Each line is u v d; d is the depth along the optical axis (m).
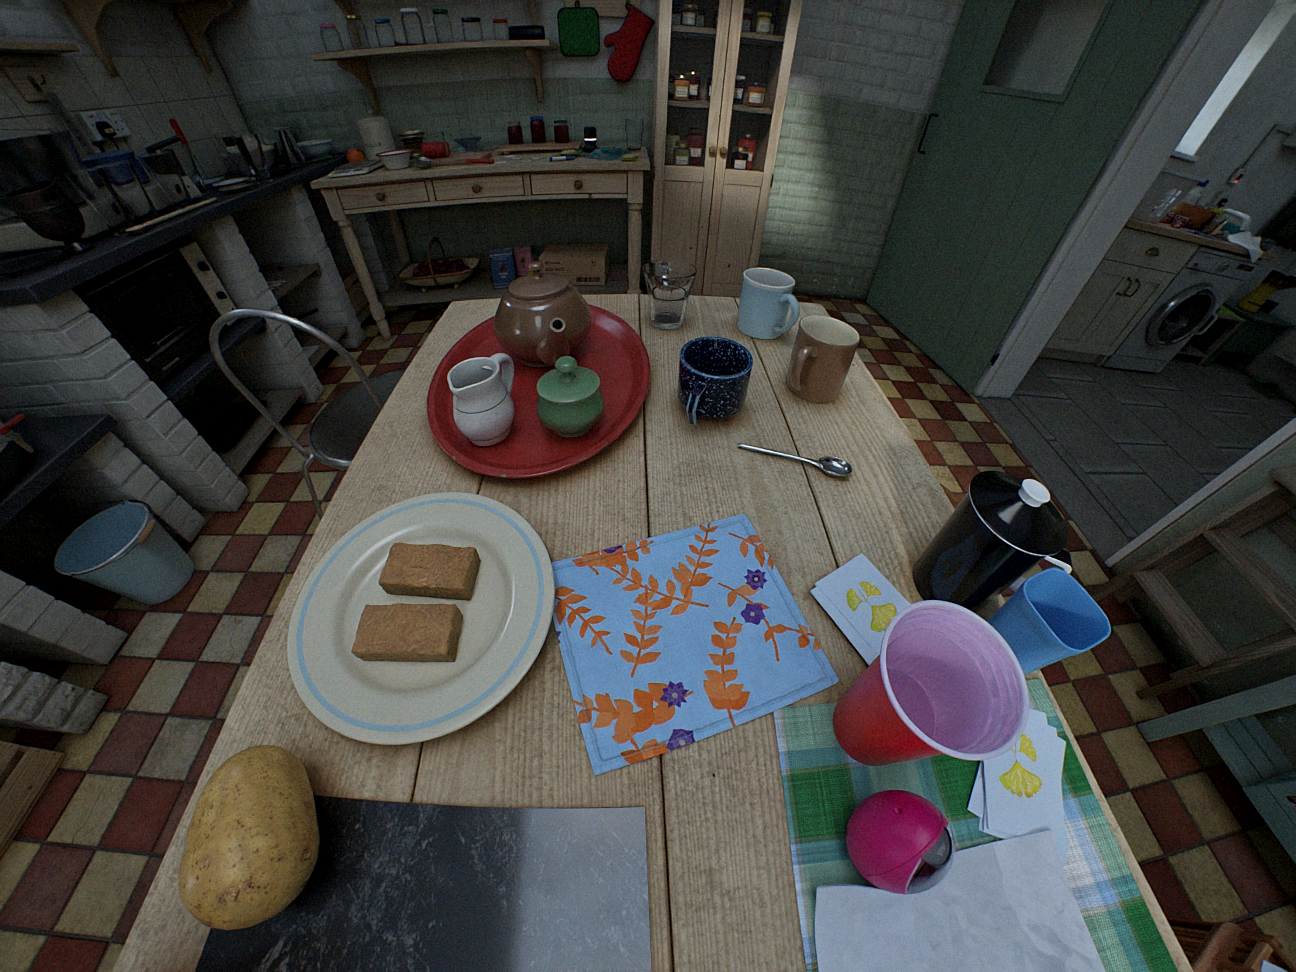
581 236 2.375
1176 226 1.823
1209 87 1.040
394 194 1.625
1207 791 0.869
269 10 1.413
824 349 0.517
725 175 1.887
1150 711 1.017
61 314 0.788
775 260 2.541
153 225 0.985
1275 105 1.732
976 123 1.639
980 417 1.946
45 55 0.950
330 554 0.361
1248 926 0.682
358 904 0.215
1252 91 1.696
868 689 0.252
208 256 1.245
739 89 1.614
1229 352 2.838
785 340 0.692
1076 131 1.275
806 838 0.258
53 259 0.784
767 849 0.255
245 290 1.357
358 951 0.200
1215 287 2.023
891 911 0.224
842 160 2.090
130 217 1.008
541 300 0.527
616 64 1.697
